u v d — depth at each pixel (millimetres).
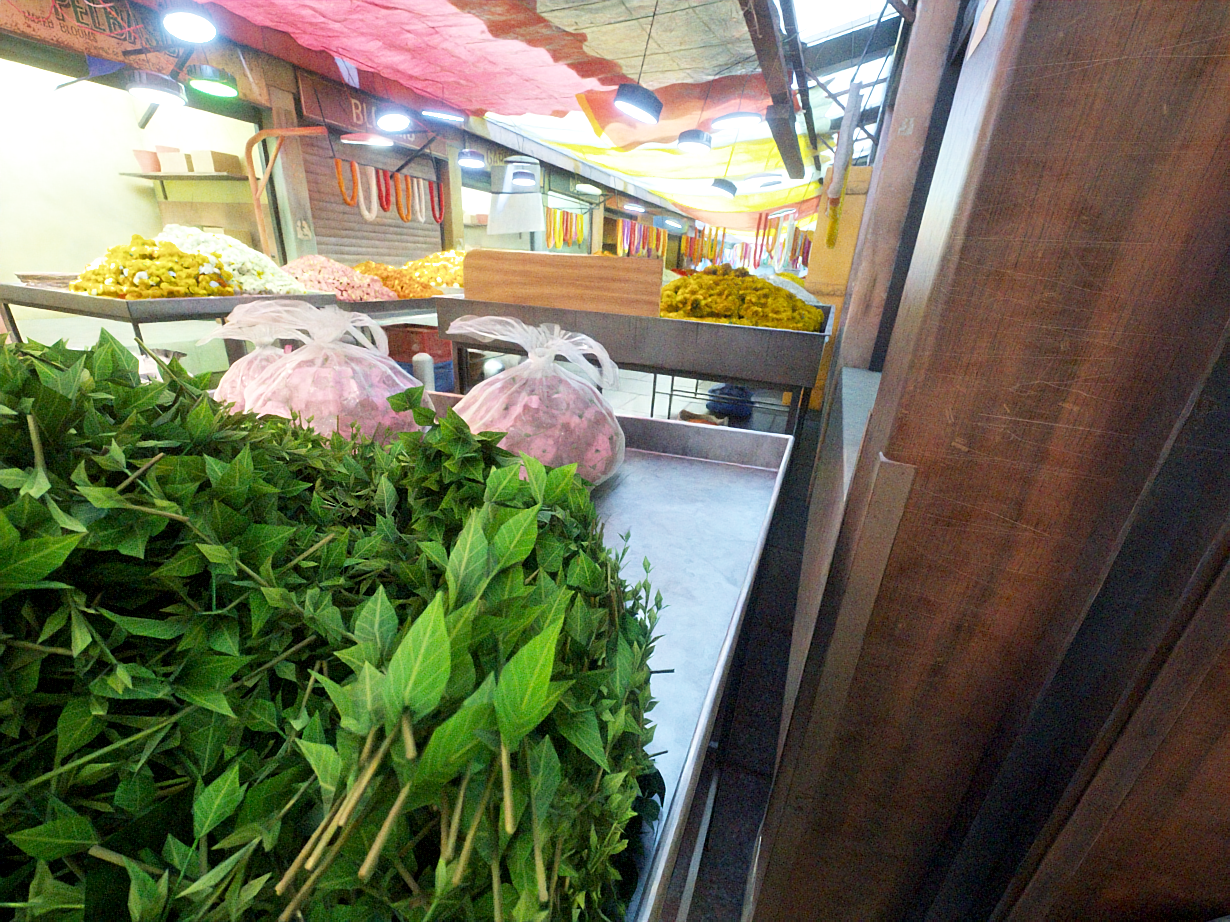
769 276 3997
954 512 497
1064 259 403
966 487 486
